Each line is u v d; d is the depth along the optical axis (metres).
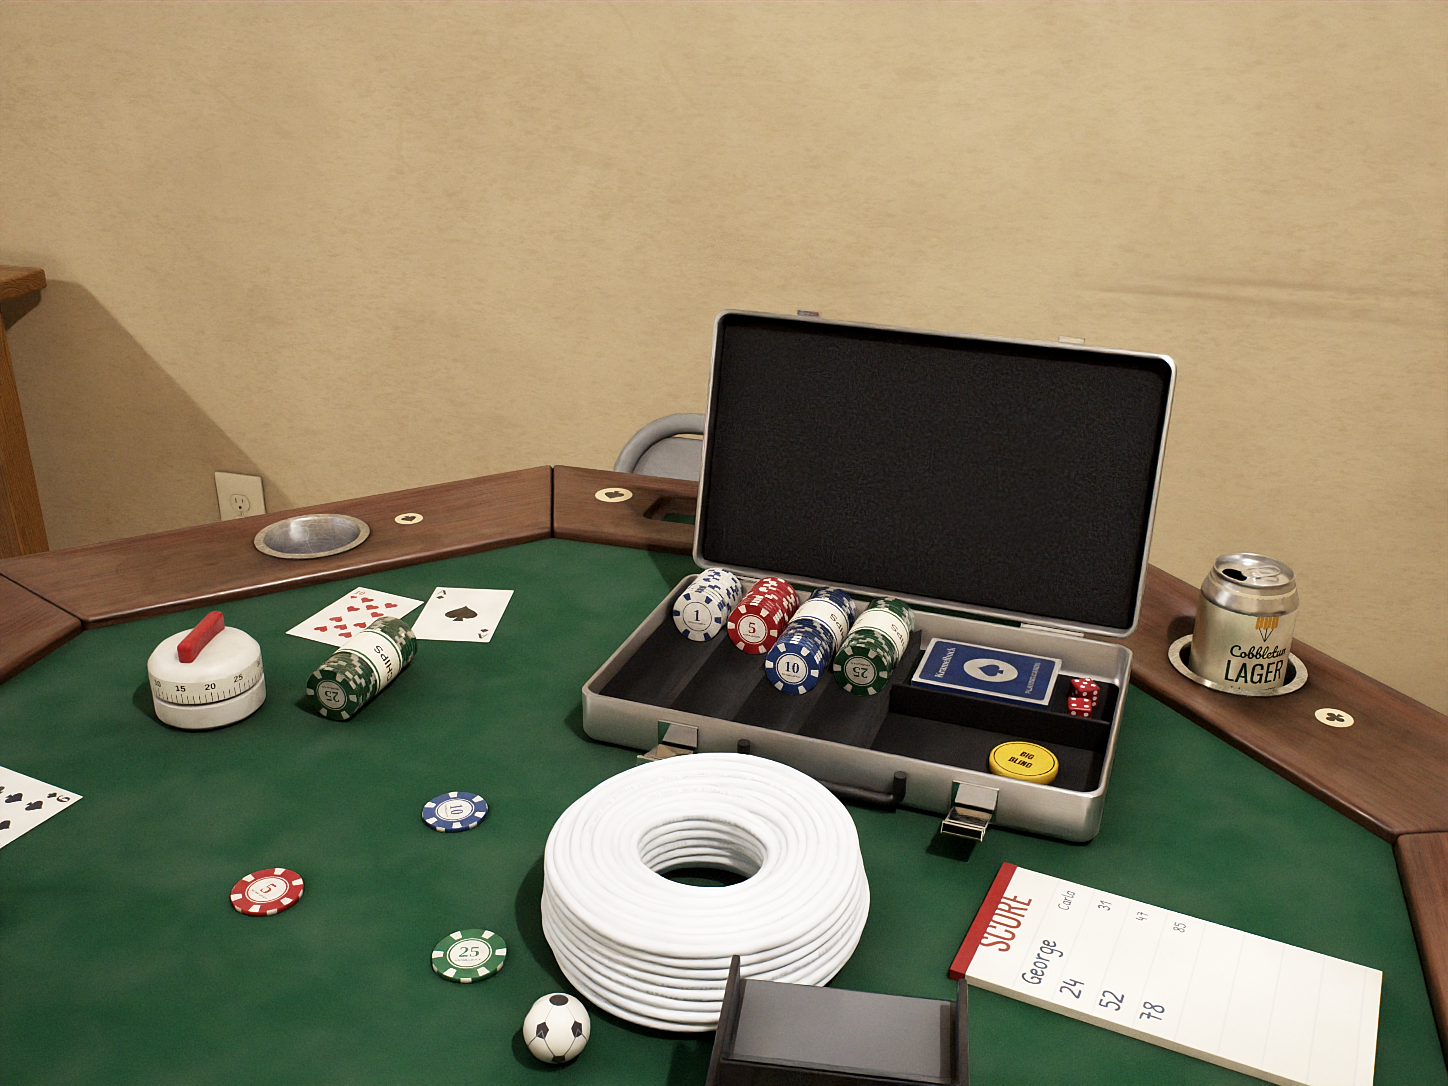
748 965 0.667
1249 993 0.704
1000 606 1.016
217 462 2.276
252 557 1.160
